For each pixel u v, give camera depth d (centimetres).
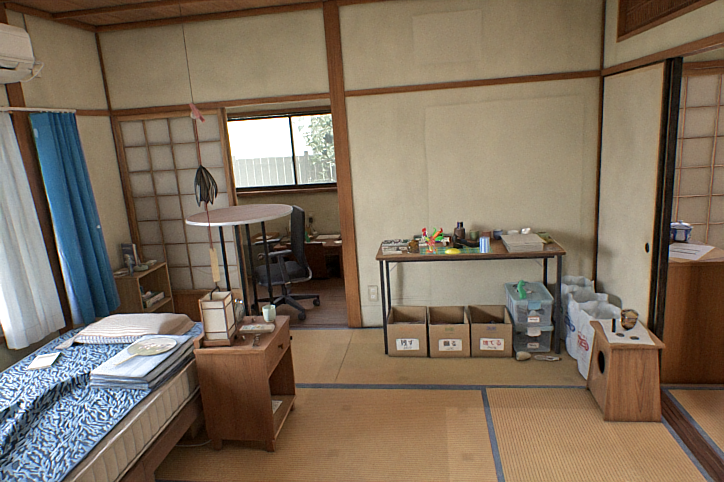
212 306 251.2
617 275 334.5
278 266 467.0
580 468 234.9
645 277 289.9
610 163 339.8
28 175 320.5
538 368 330.3
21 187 305.3
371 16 361.9
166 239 430.6
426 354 356.9
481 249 341.4
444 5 353.3
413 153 380.4
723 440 247.2
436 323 376.9
